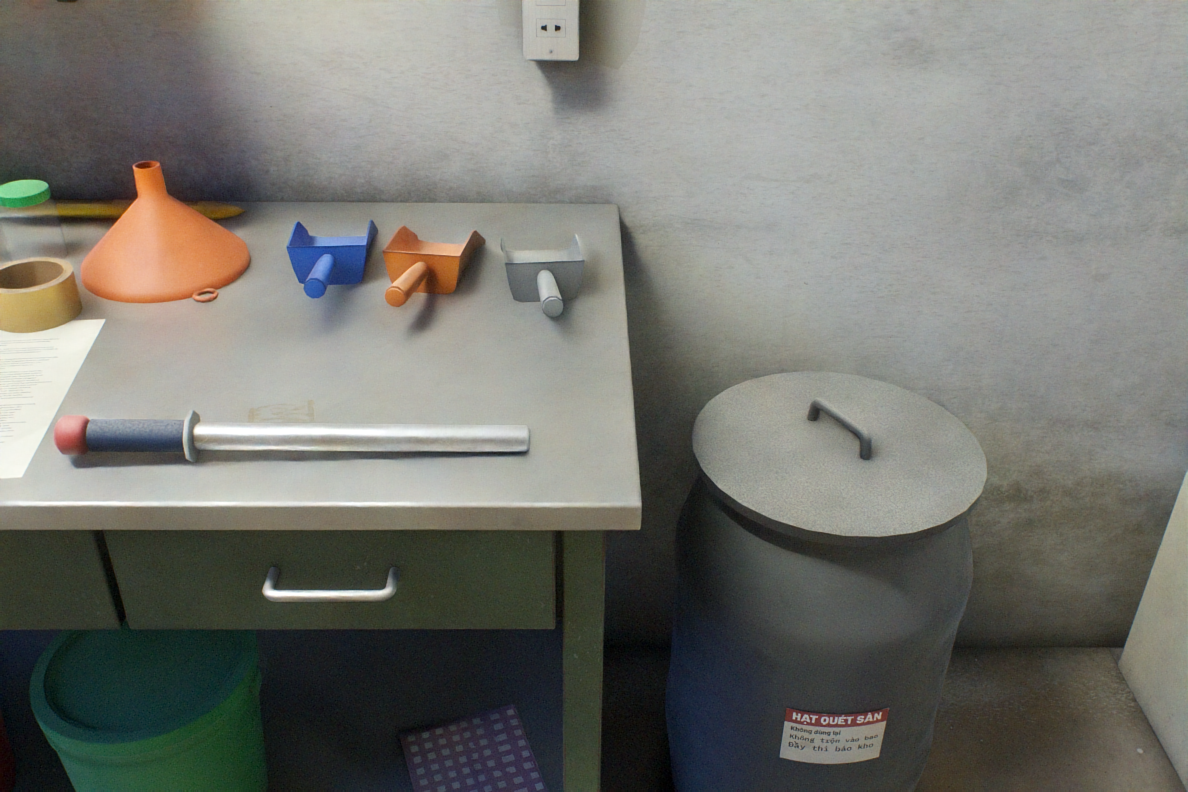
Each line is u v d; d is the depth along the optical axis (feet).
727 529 4.512
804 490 4.330
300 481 3.263
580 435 3.485
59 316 4.015
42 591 3.420
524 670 5.635
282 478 3.274
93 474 3.279
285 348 3.922
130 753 4.179
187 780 4.390
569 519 3.214
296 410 3.585
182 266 4.238
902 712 4.691
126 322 4.067
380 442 3.324
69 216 4.817
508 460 3.366
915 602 4.388
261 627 3.510
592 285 4.372
